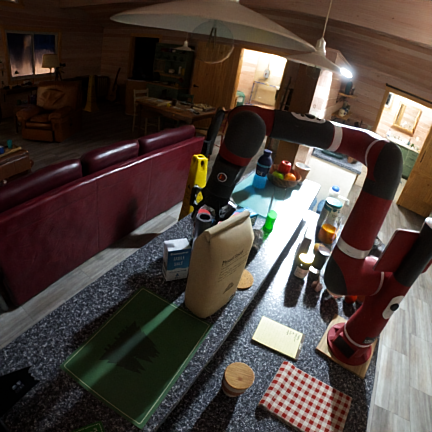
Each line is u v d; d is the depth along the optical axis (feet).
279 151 11.227
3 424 1.356
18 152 9.873
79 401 1.655
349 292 2.643
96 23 20.228
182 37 18.109
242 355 2.953
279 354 3.023
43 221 5.316
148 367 2.026
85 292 2.534
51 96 14.155
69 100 14.299
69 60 20.014
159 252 3.237
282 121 2.421
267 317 3.478
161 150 8.241
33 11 15.314
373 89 13.603
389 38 10.089
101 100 24.491
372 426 4.643
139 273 2.901
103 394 1.742
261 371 2.805
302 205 4.881
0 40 14.479
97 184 6.397
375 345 3.206
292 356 2.988
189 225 3.793
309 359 3.000
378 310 2.652
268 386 2.654
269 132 2.513
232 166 2.132
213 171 2.187
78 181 6.065
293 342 3.162
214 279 2.251
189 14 1.046
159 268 3.021
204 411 2.329
